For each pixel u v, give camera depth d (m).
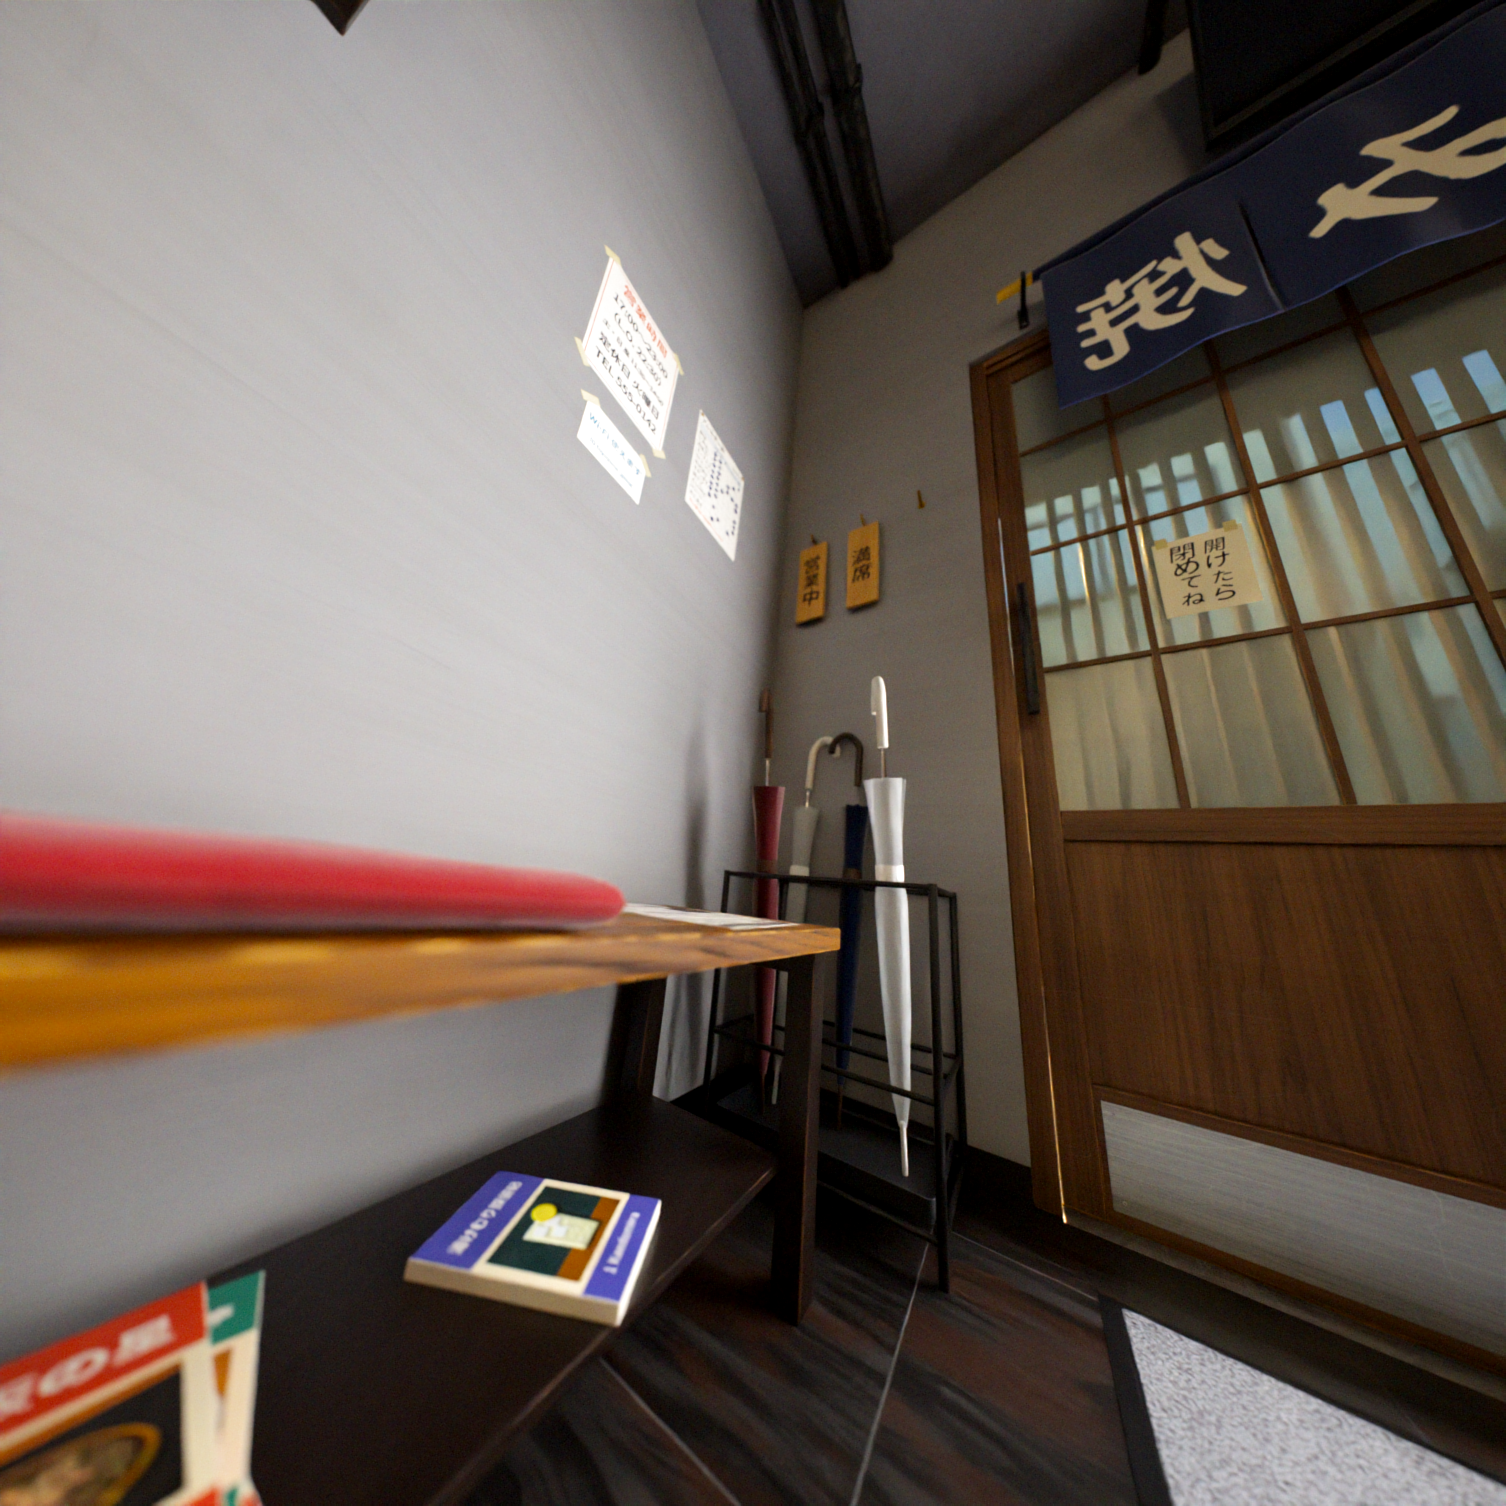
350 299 0.478
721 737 1.040
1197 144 1.047
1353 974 0.617
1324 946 0.638
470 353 0.587
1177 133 1.084
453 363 0.567
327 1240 0.354
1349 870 0.644
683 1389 0.398
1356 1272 0.545
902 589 1.151
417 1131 0.476
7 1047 0.111
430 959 0.191
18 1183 0.289
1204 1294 0.565
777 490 1.424
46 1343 0.293
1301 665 0.728
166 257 0.370
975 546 1.070
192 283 0.381
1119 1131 0.689
